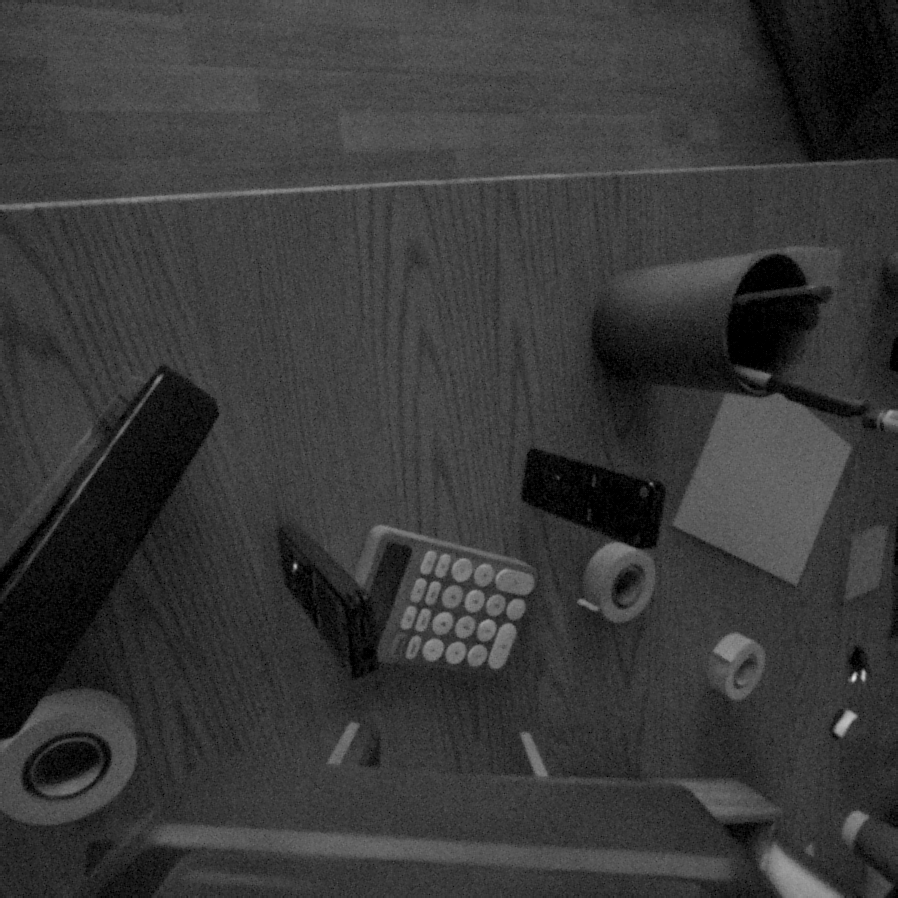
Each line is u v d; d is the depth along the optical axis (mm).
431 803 100
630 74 1279
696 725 538
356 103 1008
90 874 94
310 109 973
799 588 583
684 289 328
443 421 349
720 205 431
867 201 521
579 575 428
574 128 1233
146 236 258
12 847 276
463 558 356
